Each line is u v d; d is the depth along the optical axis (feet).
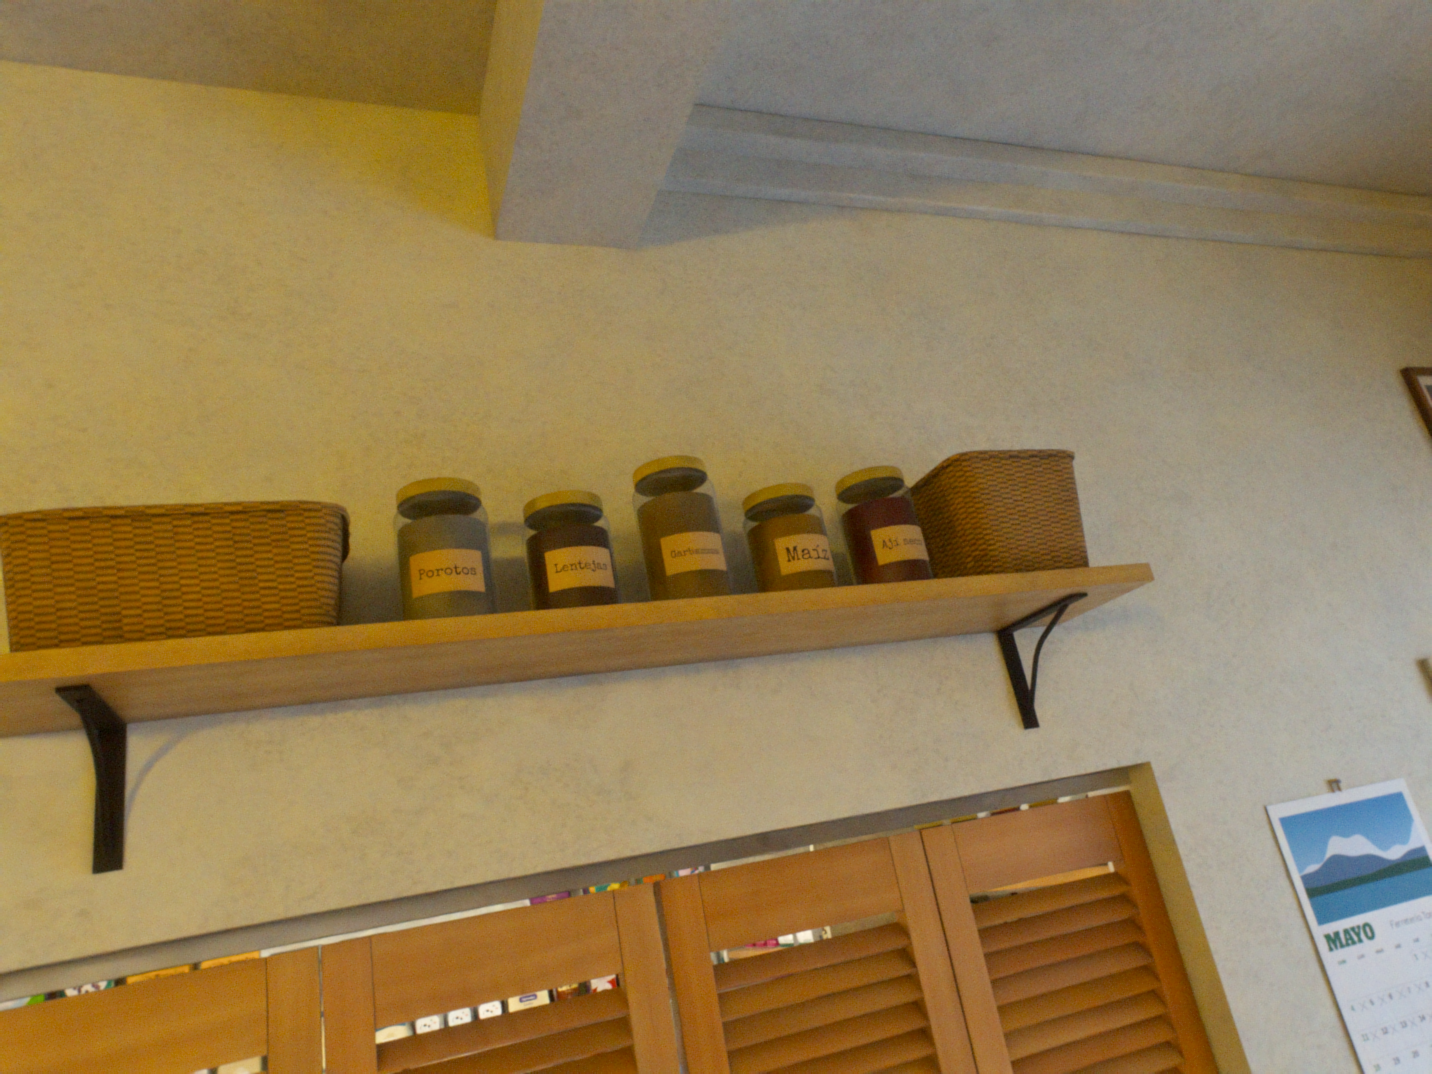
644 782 3.762
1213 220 6.260
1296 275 6.515
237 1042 3.170
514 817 3.553
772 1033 3.743
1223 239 6.340
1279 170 6.367
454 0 4.092
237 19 3.993
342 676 3.198
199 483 3.618
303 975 3.295
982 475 4.132
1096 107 5.463
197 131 4.159
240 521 3.017
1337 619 5.403
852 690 4.214
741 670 4.074
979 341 5.269
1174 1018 4.334
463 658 3.268
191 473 3.622
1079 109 5.452
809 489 3.991
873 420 4.814
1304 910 4.573
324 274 4.108
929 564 4.394
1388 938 4.677
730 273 4.858
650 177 4.261
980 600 3.900
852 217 5.297
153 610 2.865
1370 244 6.790
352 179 4.328
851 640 4.156
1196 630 5.017
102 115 4.040
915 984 4.035
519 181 4.133
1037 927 4.311
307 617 3.009
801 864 4.024
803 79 4.866
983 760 4.304
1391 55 5.524
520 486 4.048
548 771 3.655
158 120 4.117
